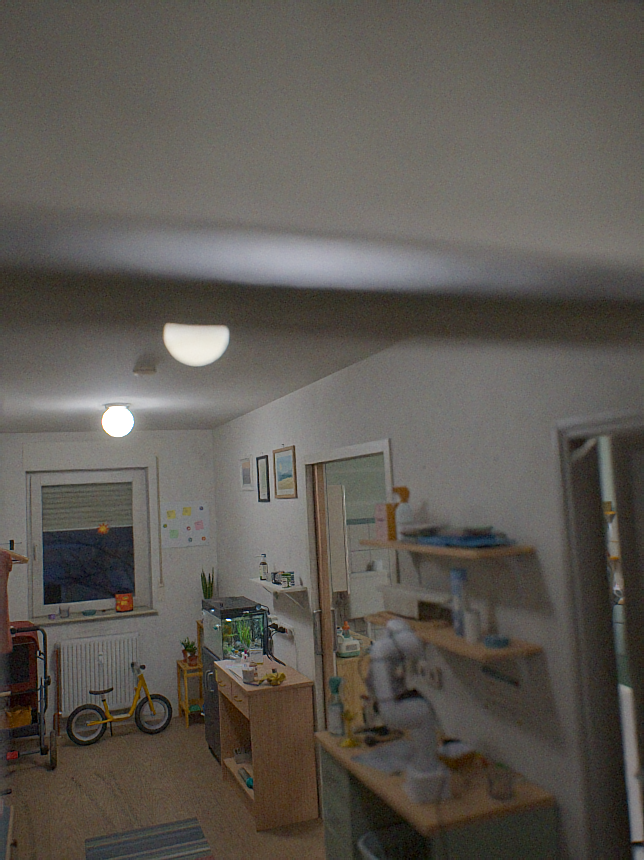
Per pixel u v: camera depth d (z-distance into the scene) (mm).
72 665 5871
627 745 3331
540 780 2302
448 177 838
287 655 4671
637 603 2122
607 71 943
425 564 2968
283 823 4056
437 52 850
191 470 6486
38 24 689
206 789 4615
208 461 6549
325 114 789
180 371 3557
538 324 862
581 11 937
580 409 2102
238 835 3962
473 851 2102
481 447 2576
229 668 4606
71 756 5358
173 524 6370
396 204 810
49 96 686
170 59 733
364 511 7043
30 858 3827
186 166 727
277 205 625
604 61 943
